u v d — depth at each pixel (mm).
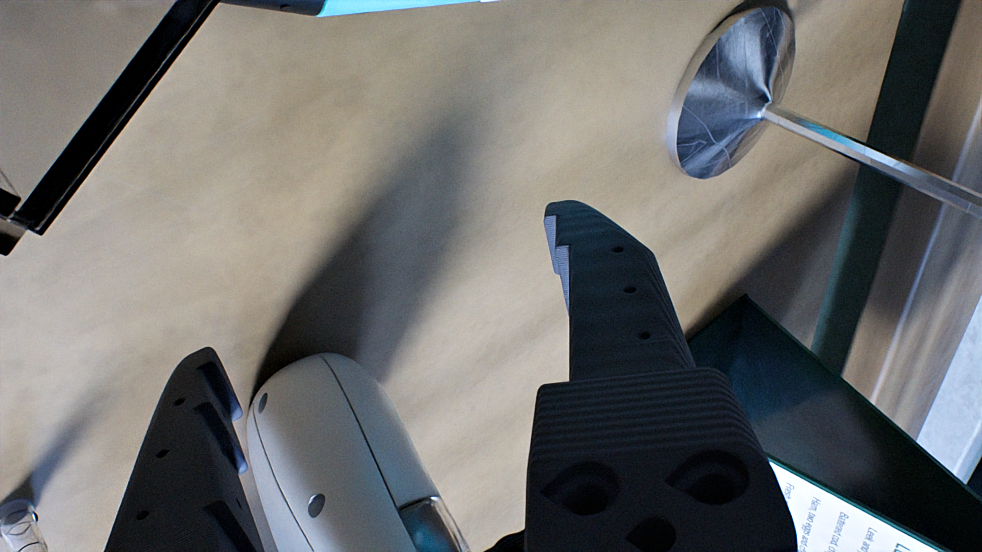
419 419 269
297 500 183
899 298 438
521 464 327
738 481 67
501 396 293
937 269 431
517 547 75
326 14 157
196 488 100
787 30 281
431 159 215
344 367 203
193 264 185
